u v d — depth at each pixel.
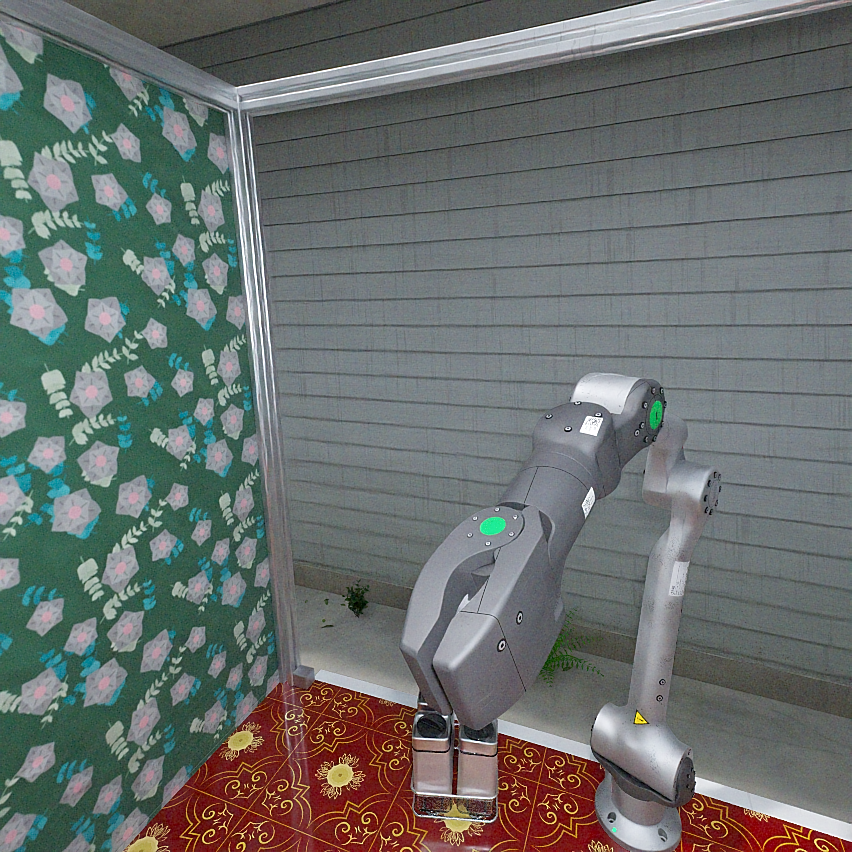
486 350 2.278
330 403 2.665
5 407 0.546
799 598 2.018
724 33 1.753
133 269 0.665
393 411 2.530
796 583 2.016
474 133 2.110
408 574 2.698
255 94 0.763
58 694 0.618
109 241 0.635
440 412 2.435
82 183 0.603
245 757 0.845
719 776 1.809
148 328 0.690
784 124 1.736
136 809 0.729
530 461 0.446
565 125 1.976
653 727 0.689
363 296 2.453
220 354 0.807
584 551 2.311
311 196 2.460
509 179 2.102
